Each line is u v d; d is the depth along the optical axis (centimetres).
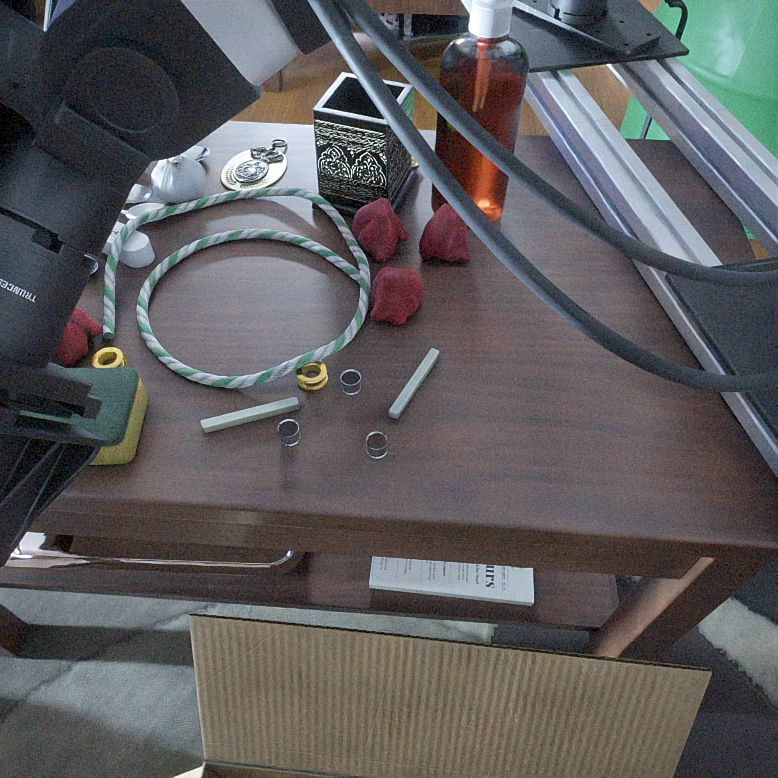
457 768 61.4
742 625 93.6
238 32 22.0
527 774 60.8
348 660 56.5
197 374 49.7
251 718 60.9
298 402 49.2
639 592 64.5
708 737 84.9
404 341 53.1
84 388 29.9
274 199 64.6
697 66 130.8
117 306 55.4
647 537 42.7
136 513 45.5
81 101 22.5
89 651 91.1
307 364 49.8
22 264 26.4
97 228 28.4
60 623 93.5
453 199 18.4
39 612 94.4
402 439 47.2
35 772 82.3
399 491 44.6
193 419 48.2
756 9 118.0
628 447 46.8
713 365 49.9
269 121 176.8
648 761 58.5
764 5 116.8
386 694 57.9
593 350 52.5
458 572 80.4
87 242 28.1
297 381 50.3
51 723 85.6
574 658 53.8
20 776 82.0
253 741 62.4
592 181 63.8
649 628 62.9
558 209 20.7
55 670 89.6
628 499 44.3
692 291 50.0
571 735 58.0
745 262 52.1
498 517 43.4
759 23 118.8
